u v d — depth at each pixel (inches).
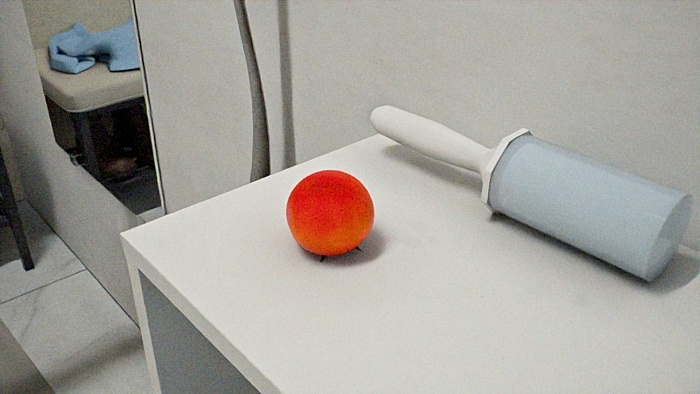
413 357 14.48
